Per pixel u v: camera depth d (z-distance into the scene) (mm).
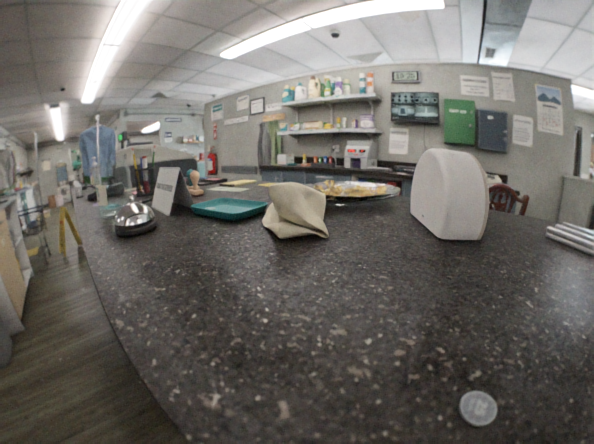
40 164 4650
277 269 254
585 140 2346
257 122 3312
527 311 148
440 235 337
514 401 75
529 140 1520
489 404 79
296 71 3288
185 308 175
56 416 412
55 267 1708
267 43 2240
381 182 2052
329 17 1602
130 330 137
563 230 324
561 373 75
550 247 279
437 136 2061
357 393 107
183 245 308
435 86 1933
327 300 199
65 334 937
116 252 267
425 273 239
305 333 158
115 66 1962
